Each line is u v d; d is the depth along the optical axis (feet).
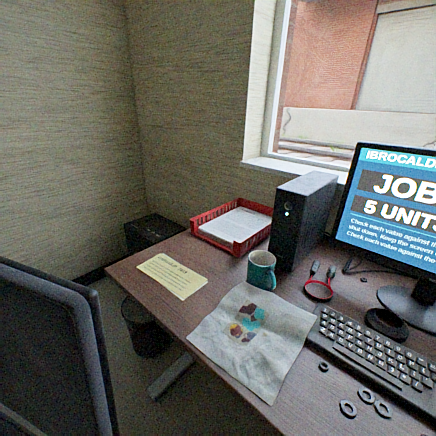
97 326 1.269
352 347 1.667
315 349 1.724
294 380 1.526
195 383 3.745
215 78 3.625
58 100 4.104
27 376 1.420
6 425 2.014
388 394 1.454
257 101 3.576
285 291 2.246
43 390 1.406
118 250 5.976
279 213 2.320
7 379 1.578
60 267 5.016
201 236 3.029
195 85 3.921
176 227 4.988
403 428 1.316
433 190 1.740
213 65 3.576
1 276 1.198
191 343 1.735
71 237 4.996
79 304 1.085
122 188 5.531
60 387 1.309
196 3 3.435
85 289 1.220
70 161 4.537
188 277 2.367
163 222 5.172
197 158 4.433
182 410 3.414
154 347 3.972
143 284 2.269
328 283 2.366
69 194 4.706
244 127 3.563
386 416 1.352
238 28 3.147
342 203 2.193
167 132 4.762
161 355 4.136
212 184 4.390
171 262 2.576
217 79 3.607
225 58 3.409
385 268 2.616
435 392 1.434
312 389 1.481
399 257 2.024
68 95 4.190
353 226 2.191
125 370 3.889
